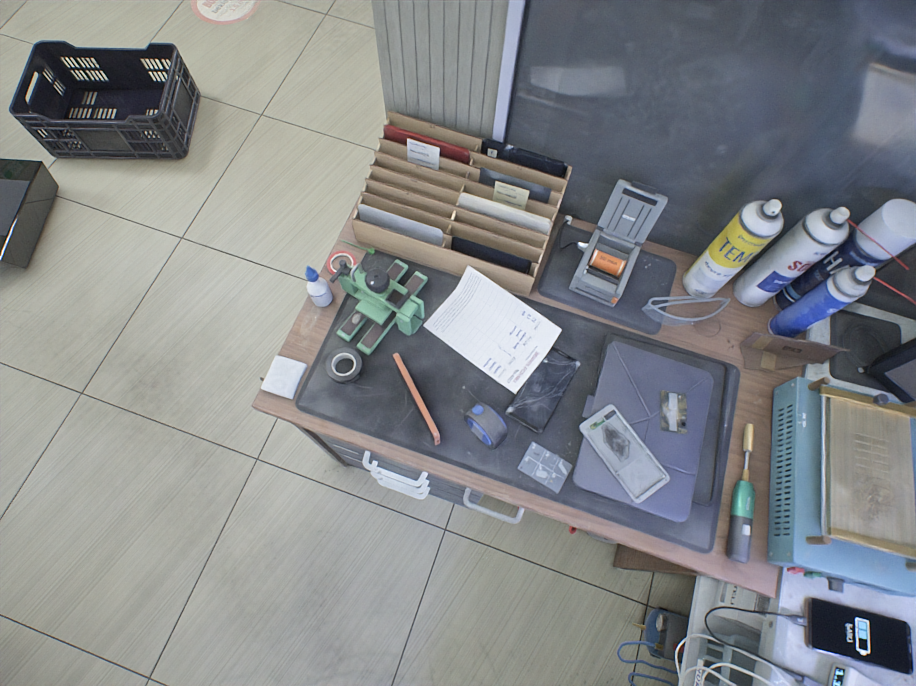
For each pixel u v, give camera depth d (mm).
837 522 754
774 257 880
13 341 1704
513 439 884
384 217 951
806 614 798
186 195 1928
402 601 1468
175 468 1577
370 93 2135
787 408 869
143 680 1380
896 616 808
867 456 791
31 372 1669
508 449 877
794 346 934
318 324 950
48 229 1857
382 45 854
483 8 739
